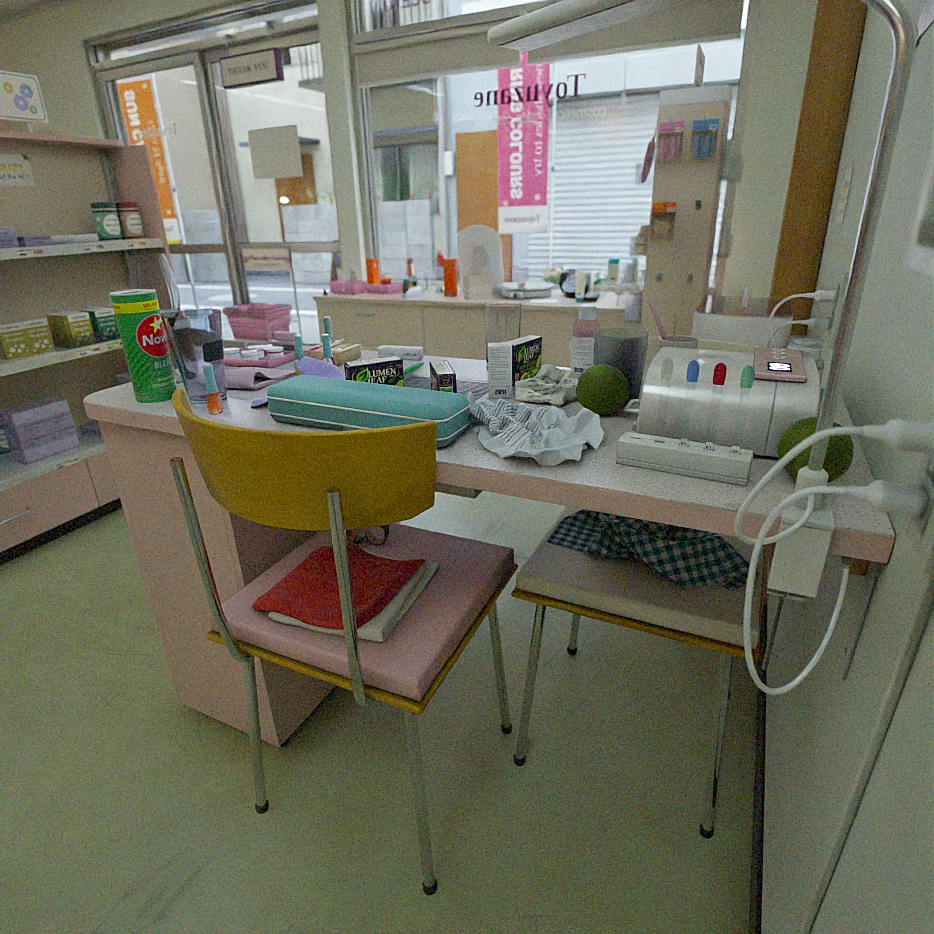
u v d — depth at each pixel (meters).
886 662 0.499
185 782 1.150
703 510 0.595
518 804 1.092
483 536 2.005
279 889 0.960
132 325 0.916
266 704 1.145
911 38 0.416
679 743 1.206
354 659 0.740
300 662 0.861
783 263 1.609
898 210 0.730
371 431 0.644
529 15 0.638
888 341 0.680
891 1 0.418
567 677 1.389
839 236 1.264
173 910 0.931
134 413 0.943
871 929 0.421
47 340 2.003
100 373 2.409
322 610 0.893
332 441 0.644
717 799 1.088
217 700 1.225
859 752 0.529
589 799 1.097
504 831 1.044
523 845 1.019
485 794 1.113
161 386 0.965
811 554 0.553
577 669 1.412
